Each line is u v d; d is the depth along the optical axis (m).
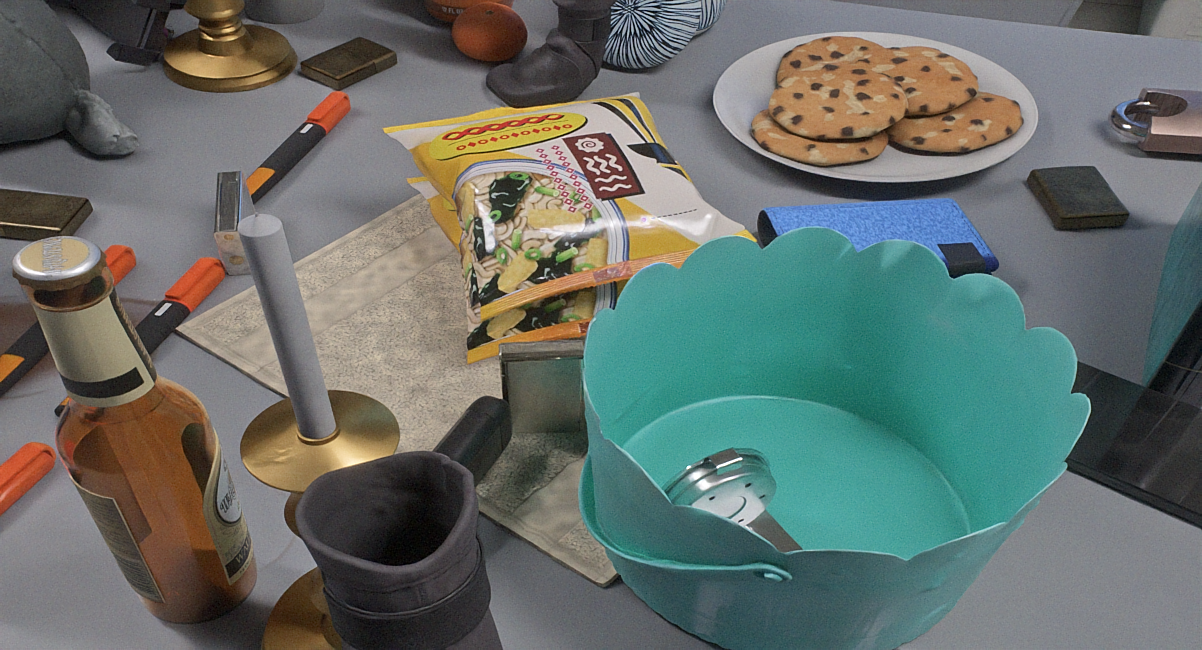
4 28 0.745
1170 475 0.584
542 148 0.643
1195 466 0.588
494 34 0.867
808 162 0.767
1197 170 0.784
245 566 0.518
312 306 0.681
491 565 0.552
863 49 0.859
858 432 0.607
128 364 0.410
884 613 0.471
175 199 0.763
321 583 0.475
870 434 0.606
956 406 0.566
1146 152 0.799
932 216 0.709
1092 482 0.591
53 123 0.788
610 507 0.501
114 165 0.790
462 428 0.560
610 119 0.670
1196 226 0.648
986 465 0.552
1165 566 0.555
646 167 0.638
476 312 0.637
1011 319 0.519
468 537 0.302
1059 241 0.731
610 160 0.638
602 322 0.505
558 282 0.607
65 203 0.739
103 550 0.561
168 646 0.523
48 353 0.658
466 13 0.879
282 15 0.924
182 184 0.776
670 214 0.625
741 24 0.933
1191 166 0.787
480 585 0.318
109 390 0.413
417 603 0.304
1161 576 0.551
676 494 0.515
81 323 0.388
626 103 0.691
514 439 0.604
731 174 0.786
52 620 0.534
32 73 0.759
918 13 0.942
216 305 0.688
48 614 0.536
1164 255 0.720
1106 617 0.535
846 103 0.785
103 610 0.537
